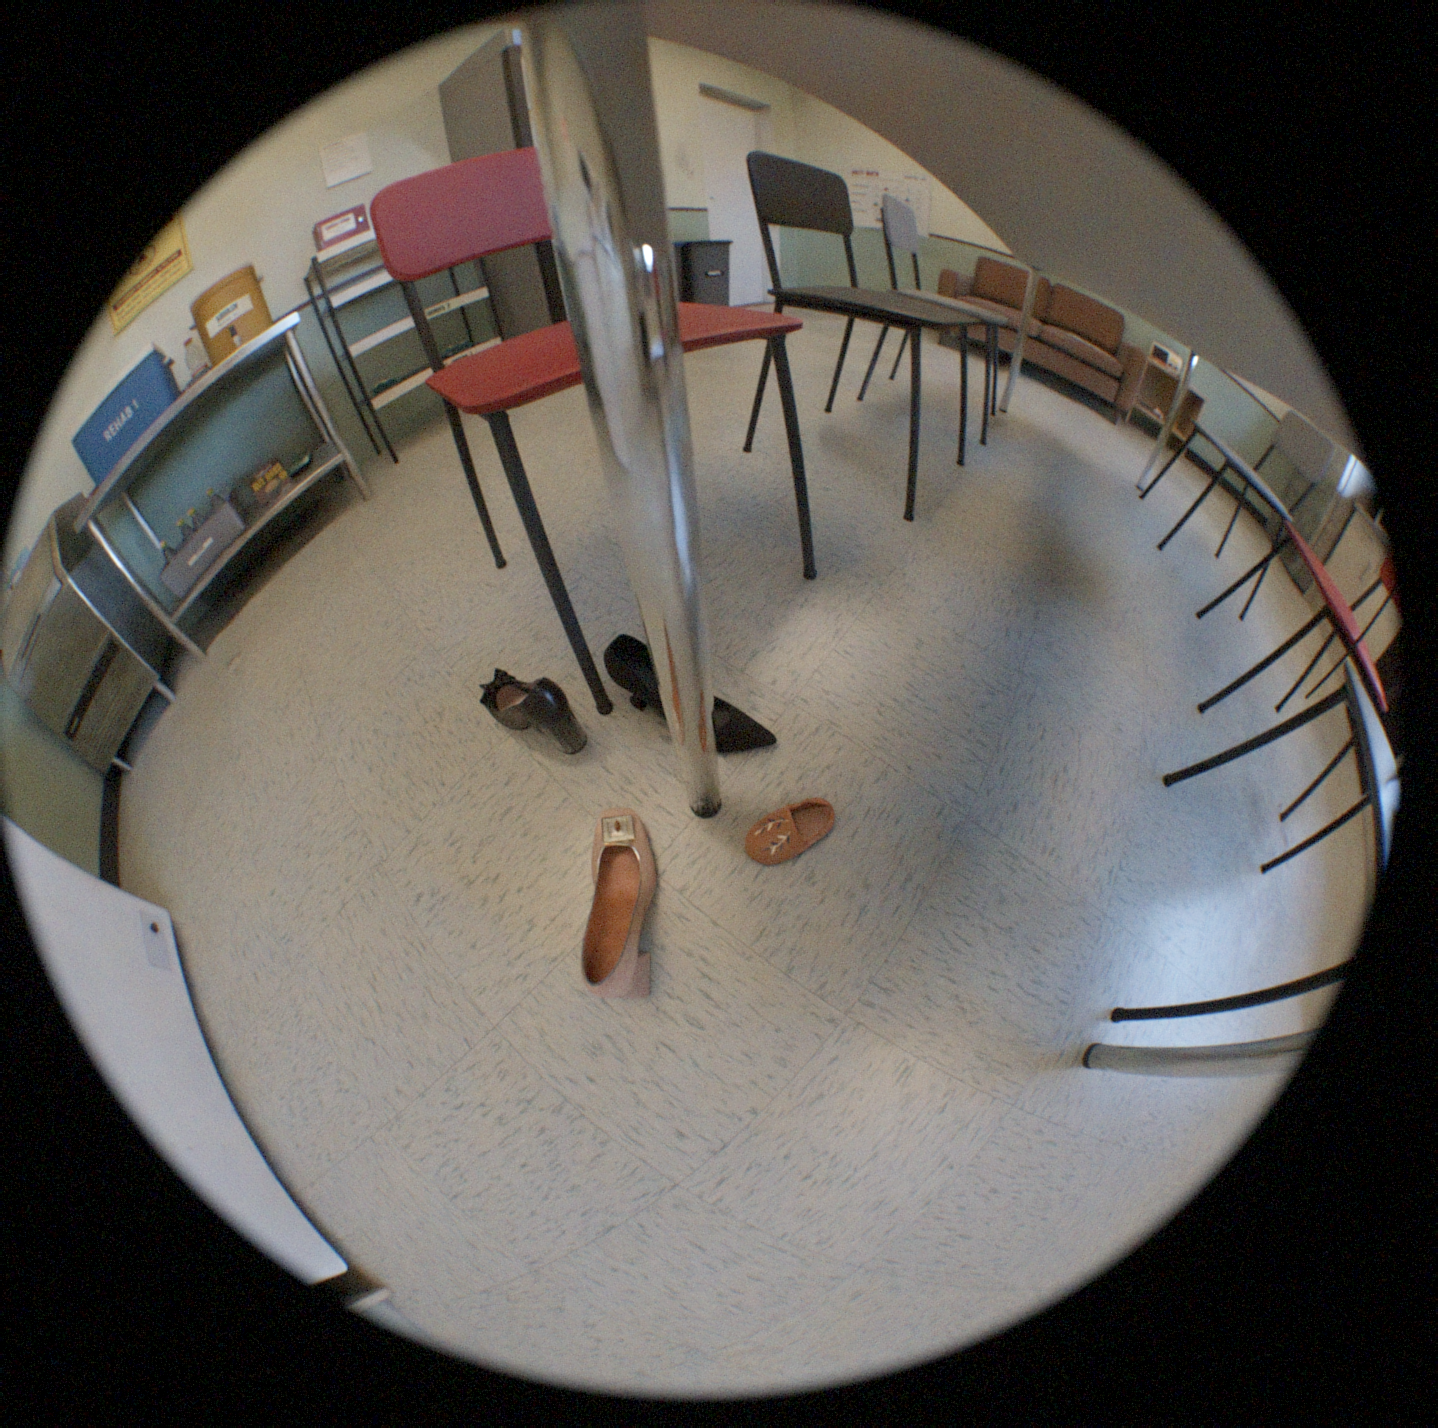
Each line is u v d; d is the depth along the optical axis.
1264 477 0.880
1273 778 0.380
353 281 0.844
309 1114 0.260
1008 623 0.684
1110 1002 0.314
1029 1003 0.355
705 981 0.435
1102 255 0.223
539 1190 0.267
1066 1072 0.278
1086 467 1.085
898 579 0.755
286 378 0.912
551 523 0.930
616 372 0.122
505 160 0.248
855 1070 0.355
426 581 0.870
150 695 0.856
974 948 0.414
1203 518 0.989
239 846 0.525
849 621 0.705
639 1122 0.336
